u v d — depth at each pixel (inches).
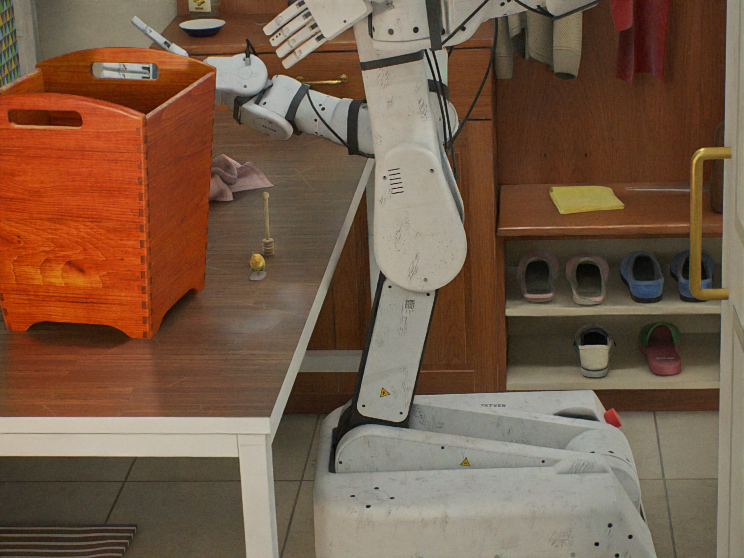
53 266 113.76
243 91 136.15
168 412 103.46
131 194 110.19
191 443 103.64
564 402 142.82
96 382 108.01
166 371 109.12
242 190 142.66
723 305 104.20
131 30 181.69
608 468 131.14
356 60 166.54
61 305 114.81
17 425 103.95
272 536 105.10
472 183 169.43
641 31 176.39
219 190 139.92
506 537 127.39
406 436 132.26
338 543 129.11
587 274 180.90
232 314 117.55
